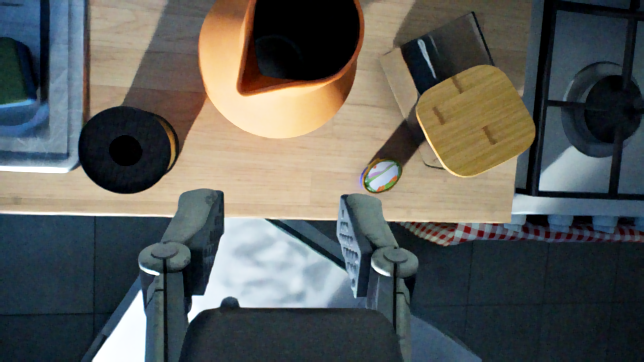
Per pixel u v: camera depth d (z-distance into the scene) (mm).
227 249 772
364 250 125
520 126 478
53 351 1398
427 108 488
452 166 477
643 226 808
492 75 489
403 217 619
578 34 692
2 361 1372
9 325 1366
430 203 625
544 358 1766
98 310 1413
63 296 1388
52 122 518
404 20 591
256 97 425
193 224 129
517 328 1728
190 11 538
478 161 476
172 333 92
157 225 1423
